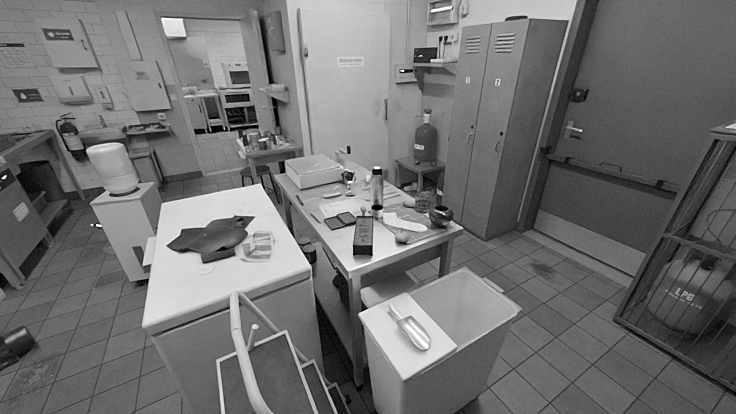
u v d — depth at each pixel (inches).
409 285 60.45
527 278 90.19
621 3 77.23
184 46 261.68
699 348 66.95
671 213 60.00
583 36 84.33
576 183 96.99
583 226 98.29
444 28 121.86
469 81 96.06
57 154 137.83
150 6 133.97
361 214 58.42
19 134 125.24
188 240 51.65
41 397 60.83
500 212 104.93
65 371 65.73
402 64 130.59
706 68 67.39
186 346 39.67
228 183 162.74
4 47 118.05
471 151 102.22
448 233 52.93
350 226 55.62
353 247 46.86
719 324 71.01
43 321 78.43
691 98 70.43
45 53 123.98
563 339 70.87
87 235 116.44
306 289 46.33
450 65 115.38
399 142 146.81
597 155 89.90
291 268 44.78
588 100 88.57
